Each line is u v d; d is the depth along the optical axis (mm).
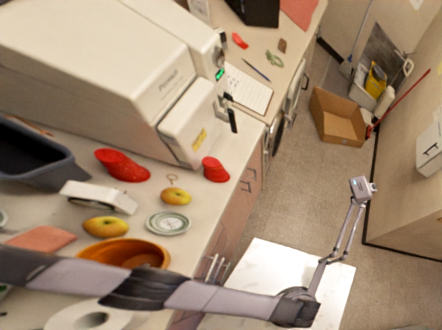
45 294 428
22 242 413
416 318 2427
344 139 2178
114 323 433
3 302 396
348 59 2422
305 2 1271
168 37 471
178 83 508
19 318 403
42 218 448
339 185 2075
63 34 358
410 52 2471
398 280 2365
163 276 325
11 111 437
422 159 1248
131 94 402
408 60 1980
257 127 854
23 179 390
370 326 1908
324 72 2348
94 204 454
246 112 832
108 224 481
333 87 2397
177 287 344
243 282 739
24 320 406
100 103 412
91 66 372
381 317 2034
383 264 2250
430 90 1721
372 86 2495
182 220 606
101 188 455
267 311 471
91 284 278
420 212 1335
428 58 1957
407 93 2050
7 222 418
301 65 1371
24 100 409
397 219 1583
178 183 627
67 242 454
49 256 264
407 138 1854
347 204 2088
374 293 2048
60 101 409
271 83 948
